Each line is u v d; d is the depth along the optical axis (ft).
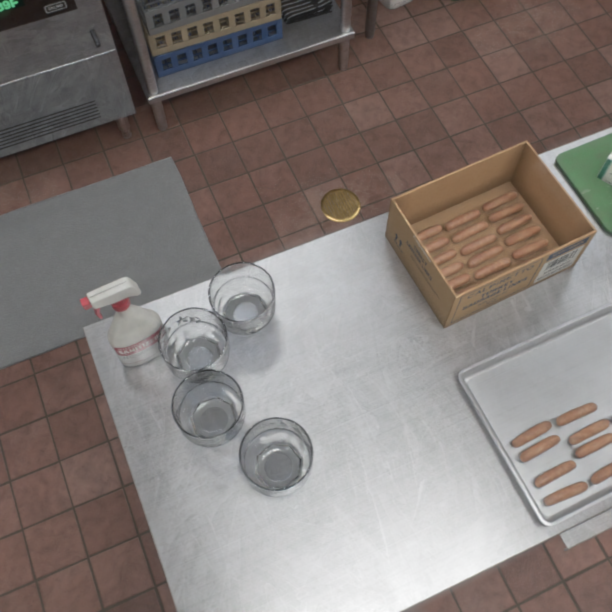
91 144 9.240
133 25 7.790
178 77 8.870
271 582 4.217
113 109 8.578
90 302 4.006
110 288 4.037
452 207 5.331
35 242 8.587
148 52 8.224
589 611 6.919
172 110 9.488
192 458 4.526
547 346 4.867
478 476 4.494
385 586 4.214
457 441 4.588
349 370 4.787
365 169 9.107
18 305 8.230
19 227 8.672
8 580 6.991
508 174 5.328
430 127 9.408
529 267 4.695
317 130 9.370
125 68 9.796
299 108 9.523
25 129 8.280
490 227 5.259
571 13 10.305
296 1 9.310
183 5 8.111
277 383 4.744
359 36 10.083
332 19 9.312
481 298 4.760
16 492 7.350
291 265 5.124
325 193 8.946
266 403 4.684
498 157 5.028
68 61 7.746
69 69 7.838
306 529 4.348
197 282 8.364
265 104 9.545
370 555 4.287
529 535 4.345
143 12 7.991
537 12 10.308
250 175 9.062
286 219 8.778
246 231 8.700
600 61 9.926
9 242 8.584
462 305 4.694
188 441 4.572
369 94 9.645
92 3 7.283
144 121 9.405
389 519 4.377
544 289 5.060
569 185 5.441
